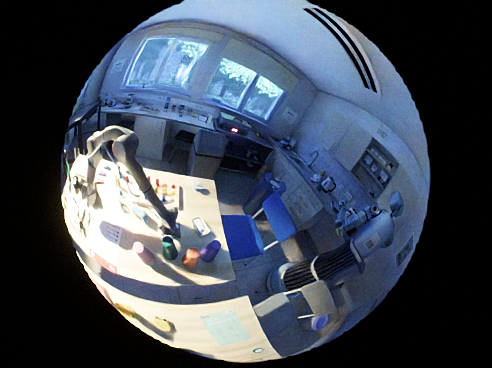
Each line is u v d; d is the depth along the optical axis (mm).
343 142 1394
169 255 360
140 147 1415
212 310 255
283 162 2114
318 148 2091
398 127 512
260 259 1321
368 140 1025
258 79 1806
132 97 1120
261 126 2462
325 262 700
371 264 722
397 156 700
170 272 348
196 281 374
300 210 1656
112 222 314
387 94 350
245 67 1532
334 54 584
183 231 535
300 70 1649
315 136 2176
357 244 531
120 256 241
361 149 1134
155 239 422
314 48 720
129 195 480
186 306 227
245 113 2258
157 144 1511
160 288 574
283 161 2117
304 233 2044
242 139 2556
